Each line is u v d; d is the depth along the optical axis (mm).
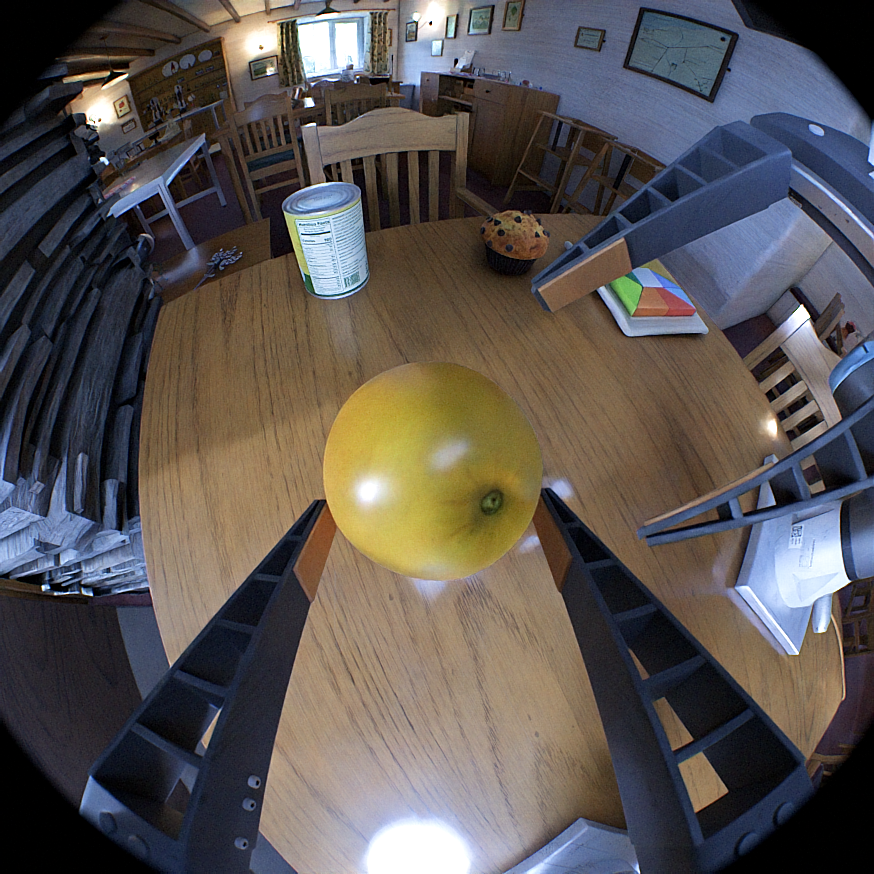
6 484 78
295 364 260
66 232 164
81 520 174
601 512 219
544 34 1001
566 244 358
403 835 92
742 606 177
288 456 223
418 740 139
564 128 1525
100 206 214
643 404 268
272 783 104
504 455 64
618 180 1092
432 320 292
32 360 123
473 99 1610
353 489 65
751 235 836
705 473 239
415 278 319
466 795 116
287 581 60
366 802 108
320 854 68
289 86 2527
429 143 526
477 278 327
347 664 162
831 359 260
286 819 86
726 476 239
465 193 627
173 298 736
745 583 175
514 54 1346
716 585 190
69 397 195
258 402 241
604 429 252
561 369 277
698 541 209
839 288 1060
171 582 167
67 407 190
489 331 291
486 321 296
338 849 75
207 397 240
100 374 250
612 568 59
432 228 372
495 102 1476
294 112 1073
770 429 274
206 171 2446
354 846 80
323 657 162
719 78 415
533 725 146
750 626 166
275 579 60
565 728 143
